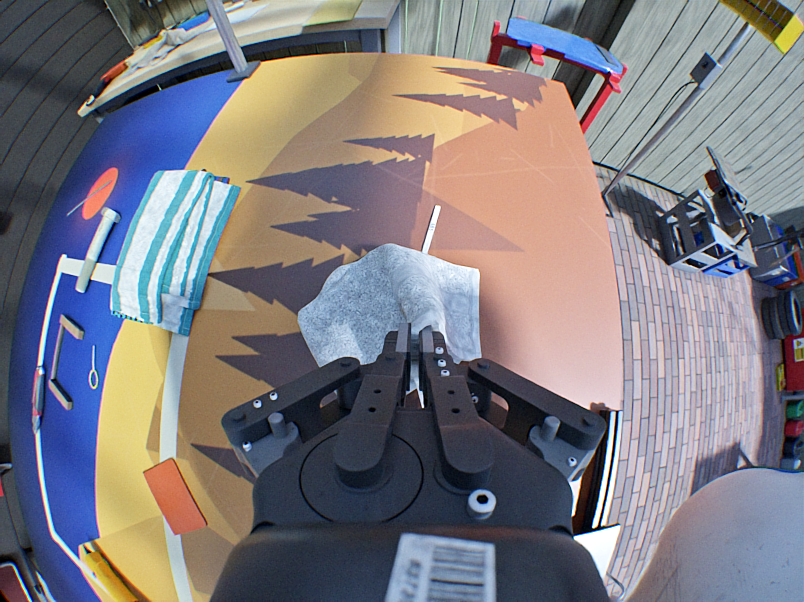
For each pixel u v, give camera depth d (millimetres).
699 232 1318
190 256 257
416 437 73
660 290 1254
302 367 252
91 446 195
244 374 247
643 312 1212
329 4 483
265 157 324
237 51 339
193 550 178
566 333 269
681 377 1110
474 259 289
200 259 267
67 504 145
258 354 254
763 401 1033
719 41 391
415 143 333
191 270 258
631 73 807
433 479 58
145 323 254
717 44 412
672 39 538
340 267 267
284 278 277
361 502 51
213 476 213
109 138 368
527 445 79
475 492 51
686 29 453
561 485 53
